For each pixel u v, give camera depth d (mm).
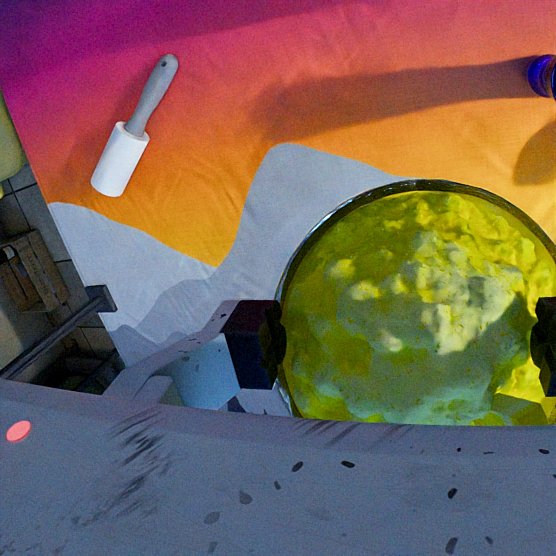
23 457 53
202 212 596
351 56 416
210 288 666
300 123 477
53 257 1937
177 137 547
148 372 80
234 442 51
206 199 582
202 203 588
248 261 610
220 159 541
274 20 423
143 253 683
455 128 415
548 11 317
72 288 2003
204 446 51
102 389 2051
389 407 81
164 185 596
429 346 76
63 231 735
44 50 547
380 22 386
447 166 439
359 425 51
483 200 104
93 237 711
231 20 439
